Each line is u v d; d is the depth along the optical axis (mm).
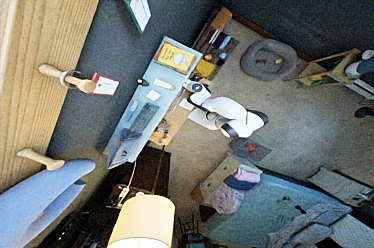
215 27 1198
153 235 510
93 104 345
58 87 199
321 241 2133
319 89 1875
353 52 1180
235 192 1687
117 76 373
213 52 1144
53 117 225
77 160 317
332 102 1964
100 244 2346
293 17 1207
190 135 2046
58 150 324
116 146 550
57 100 212
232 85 1785
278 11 1207
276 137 2150
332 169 2501
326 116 2050
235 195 1625
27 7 120
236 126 497
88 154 530
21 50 134
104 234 1112
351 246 1797
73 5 152
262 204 1814
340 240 1885
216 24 1189
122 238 493
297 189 1816
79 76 245
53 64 172
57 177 250
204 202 1980
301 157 2343
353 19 1032
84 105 312
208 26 1109
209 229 2082
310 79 1608
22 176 241
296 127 2097
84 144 440
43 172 251
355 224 1844
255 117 490
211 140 2103
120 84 420
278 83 1809
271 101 1904
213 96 1829
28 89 162
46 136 236
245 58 1542
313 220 1986
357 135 2225
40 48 148
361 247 1735
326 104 1971
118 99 477
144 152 1840
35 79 162
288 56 1557
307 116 2032
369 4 904
